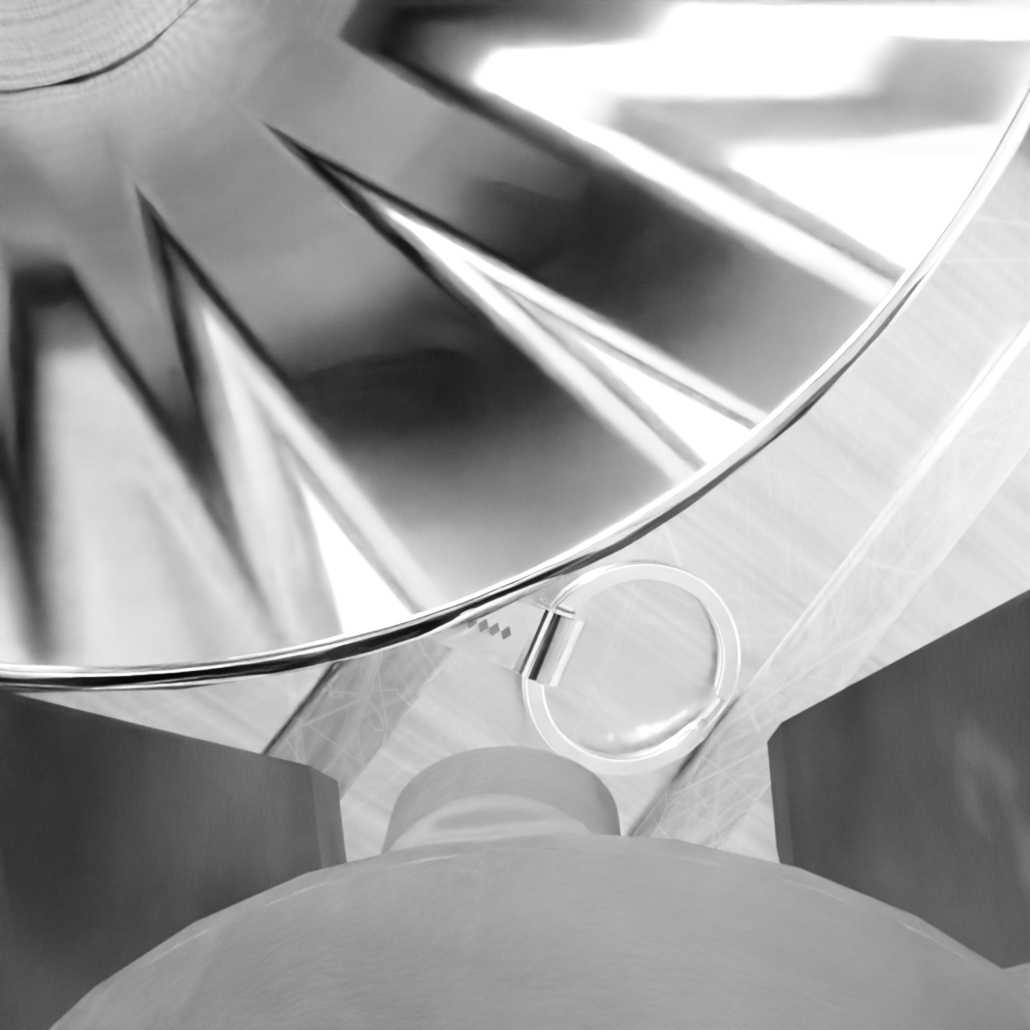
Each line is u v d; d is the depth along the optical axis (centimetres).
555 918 6.5
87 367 12.7
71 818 11.4
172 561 9.9
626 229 11.6
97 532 10.2
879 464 26.7
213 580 9.6
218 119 18.2
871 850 13.8
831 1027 5.9
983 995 6.9
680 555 26.2
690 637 26.6
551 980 6.0
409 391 11.4
